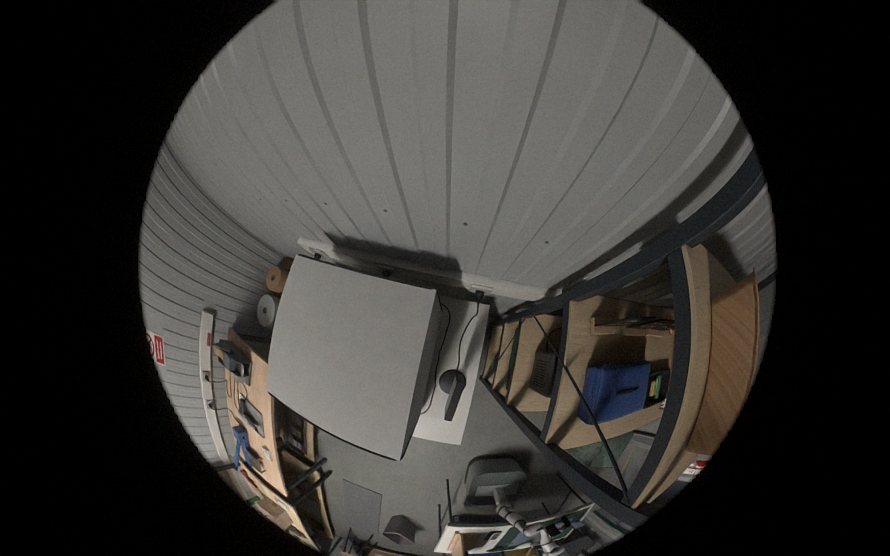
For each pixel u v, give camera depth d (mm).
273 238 930
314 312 467
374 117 218
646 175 191
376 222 517
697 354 100
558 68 120
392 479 1042
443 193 362
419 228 518
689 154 109
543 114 182
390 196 397
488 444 1265
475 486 875
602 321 474
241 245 855
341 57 119
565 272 568
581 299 489
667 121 96
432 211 425
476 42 114
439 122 221
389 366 434
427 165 301
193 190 297
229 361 488
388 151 282
